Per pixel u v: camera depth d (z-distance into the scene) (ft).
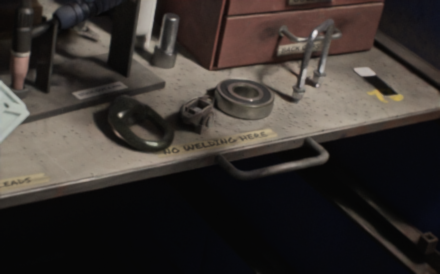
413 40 4.949
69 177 3.652
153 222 7.155
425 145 4.987
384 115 4.459
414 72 4.873
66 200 7.850
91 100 4.066
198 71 4.497
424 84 4.784
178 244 6.935
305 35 4.671
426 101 4.641
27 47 3.877
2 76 4.094
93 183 3.706
